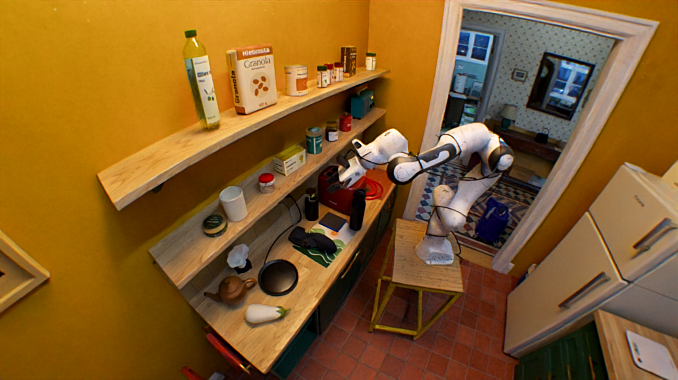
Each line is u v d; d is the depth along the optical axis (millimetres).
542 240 1420
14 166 280
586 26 680
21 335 316
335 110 1418
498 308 1518
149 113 525
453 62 1247
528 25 1859
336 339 1491
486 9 954
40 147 317
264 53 627
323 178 1233
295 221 1240
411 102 1572
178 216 715
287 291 884
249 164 945
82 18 301
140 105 495
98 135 425
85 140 400
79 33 309
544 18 791
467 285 1743
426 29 1223
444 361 1272
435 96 1427
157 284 695
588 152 962
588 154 967
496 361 1190
